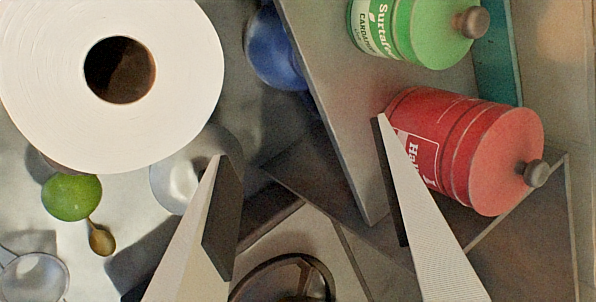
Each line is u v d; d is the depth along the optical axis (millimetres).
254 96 651
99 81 353
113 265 616
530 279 670
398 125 443
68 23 260
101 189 529
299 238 655
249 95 646
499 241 677
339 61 418
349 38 416
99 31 269
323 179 607
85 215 513
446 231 79
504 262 700
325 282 704
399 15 351
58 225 564
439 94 439
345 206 550
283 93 674
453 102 418
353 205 546
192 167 551
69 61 265
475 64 510
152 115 299
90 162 288
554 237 574
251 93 647
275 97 669
